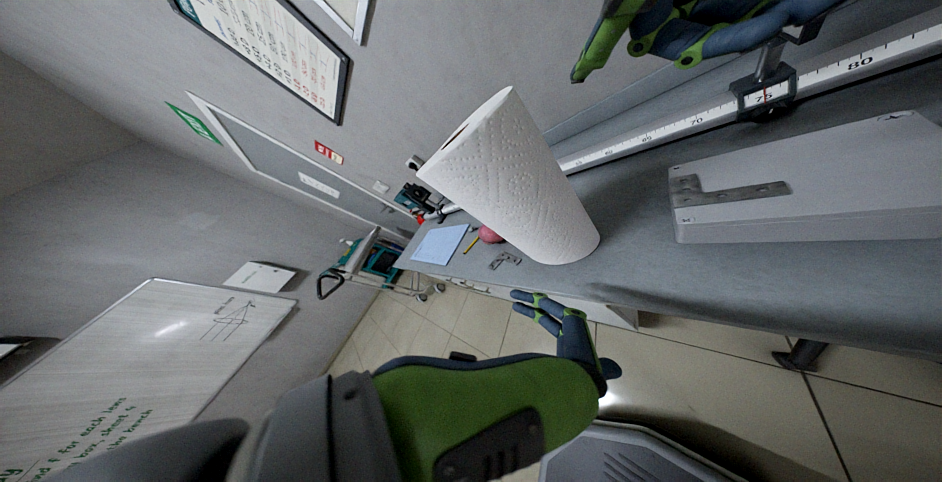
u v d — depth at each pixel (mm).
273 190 2029
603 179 336
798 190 138
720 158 187
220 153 1425
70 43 744
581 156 360
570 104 456
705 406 523
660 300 186
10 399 1237
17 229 1304
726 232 167
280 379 2105
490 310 1242
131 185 1608
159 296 1640
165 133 1355
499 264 379
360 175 1122
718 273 171
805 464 404
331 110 686
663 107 349
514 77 436
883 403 392
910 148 118
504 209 178
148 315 1596
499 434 55
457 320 1389
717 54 93
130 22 580
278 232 2210
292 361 2185
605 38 98
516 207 175
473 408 58
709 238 181
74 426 1360
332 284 2524
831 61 184
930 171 109
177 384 1658
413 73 490
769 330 143
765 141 211
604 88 408
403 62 471
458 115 568
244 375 1931
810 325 128
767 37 81
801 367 447
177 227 1744
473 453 51
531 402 63
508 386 66
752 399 485
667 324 669
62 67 921
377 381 59
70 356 1373
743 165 171
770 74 202
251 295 2007
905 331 108
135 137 1612
